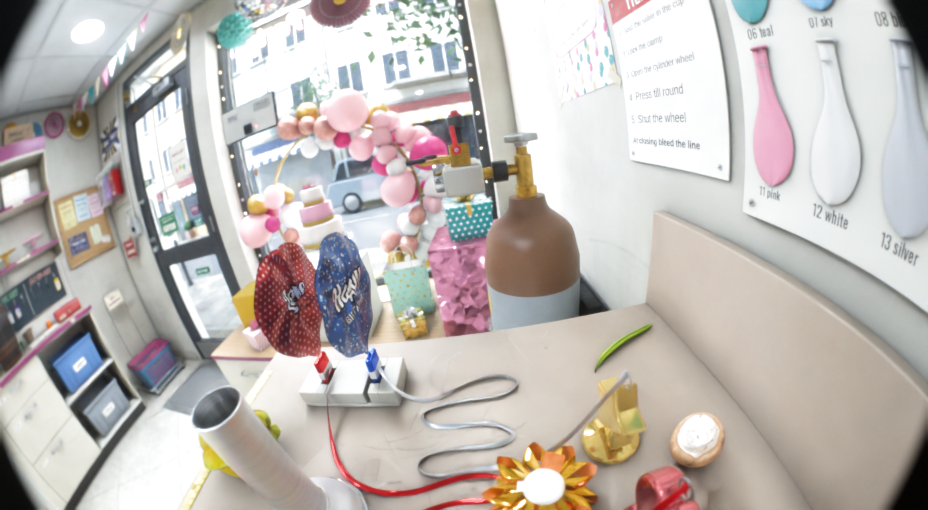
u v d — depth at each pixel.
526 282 0.543
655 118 0.316
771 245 0.173
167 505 0.612
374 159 1.275
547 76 0.710
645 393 0.252
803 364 0.118
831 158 0.087
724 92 0.185
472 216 1.023
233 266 1.529
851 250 0.082
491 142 1.318
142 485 0.641
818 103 0.086
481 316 1.091
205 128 1.216
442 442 0.249
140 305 1.618
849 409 0.062
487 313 1.085
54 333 0.542
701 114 0.229
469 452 0.235
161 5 0.679
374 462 0.231
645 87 0.315
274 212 1.374
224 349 1.185
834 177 0.088
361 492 0.200
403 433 0.263
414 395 0.313
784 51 0.097
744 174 0.194
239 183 1.449
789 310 0.139
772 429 0.137
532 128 1.007
